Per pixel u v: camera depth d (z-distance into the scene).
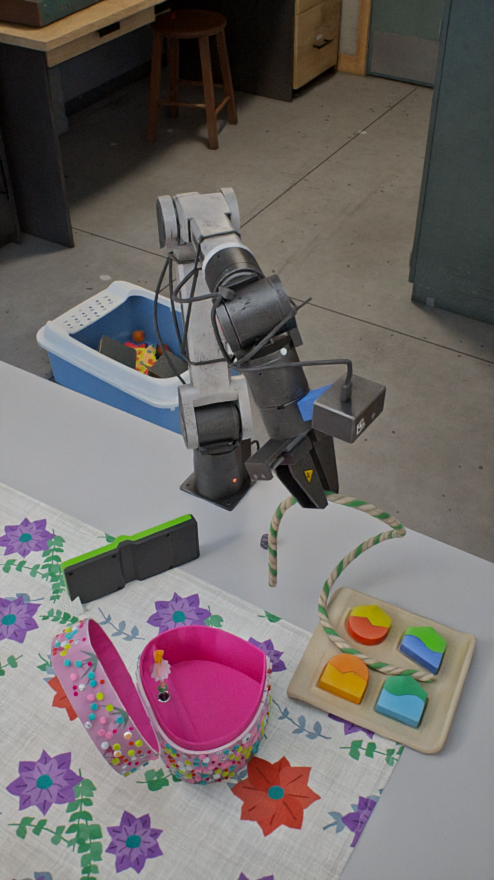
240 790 0.938
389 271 3.149
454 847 0.892
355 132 4.073
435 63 4.392
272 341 0.884
